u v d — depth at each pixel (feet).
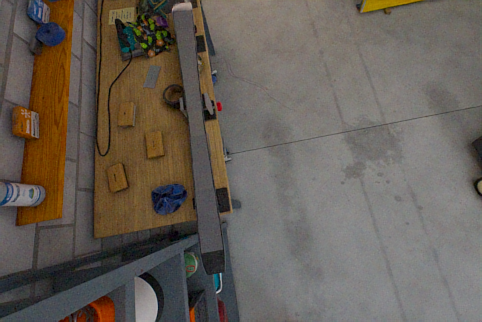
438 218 5.217
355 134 5.904
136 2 3.916
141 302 1.859
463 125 5.786
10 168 2.081
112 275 1.213
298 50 6.741
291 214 5.450
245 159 5.907
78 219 2.745
